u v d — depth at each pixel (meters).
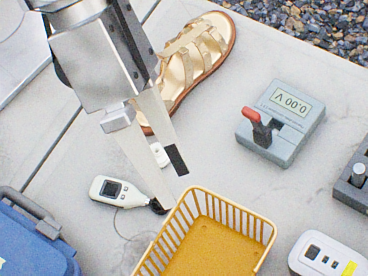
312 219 1.145
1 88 1.293
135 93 0.641
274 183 1.177
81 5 0.627
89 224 1.186
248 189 1.178
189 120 1.241
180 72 1.260
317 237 1.076
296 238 1.136
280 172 1.183
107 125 0.645
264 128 1.119
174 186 1.195
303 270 1.061
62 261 1.030
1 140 1.269
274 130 1.205
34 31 1.334
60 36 0.631
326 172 1.174
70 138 1.254
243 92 1.250
